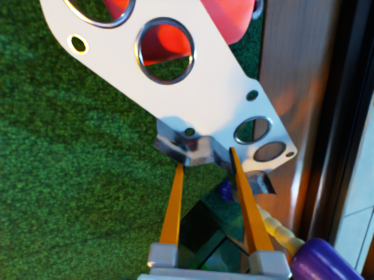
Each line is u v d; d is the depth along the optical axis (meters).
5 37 0.138
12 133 0.154
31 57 0.146
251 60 0.223
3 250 0.173
